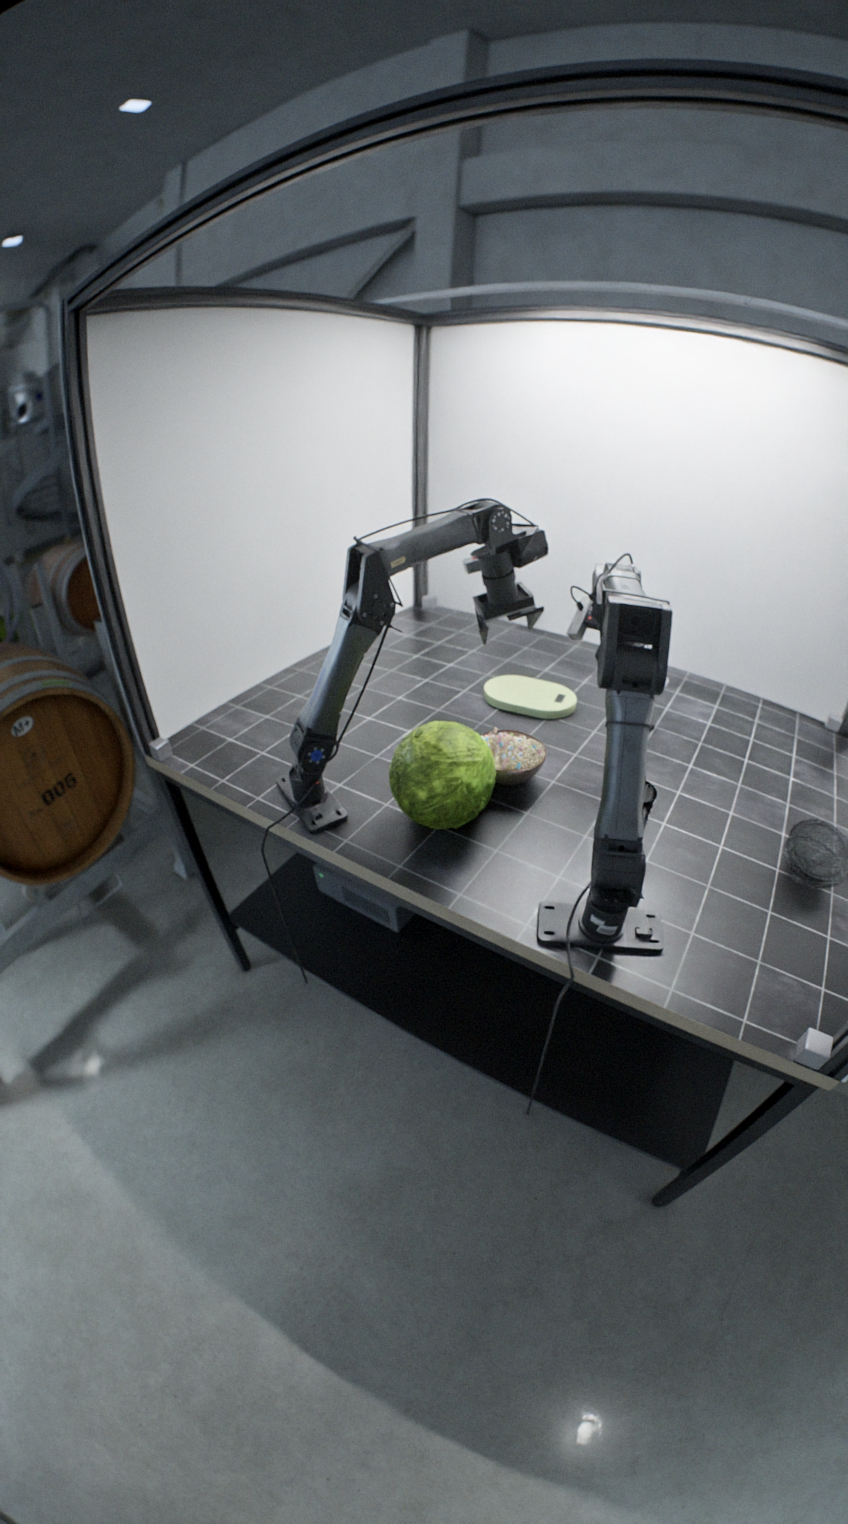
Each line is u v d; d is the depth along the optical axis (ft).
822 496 3.352
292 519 3.913
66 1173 3.581
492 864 2.934
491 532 2.651
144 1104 4.252
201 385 2.548
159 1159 3.901
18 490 22.052
